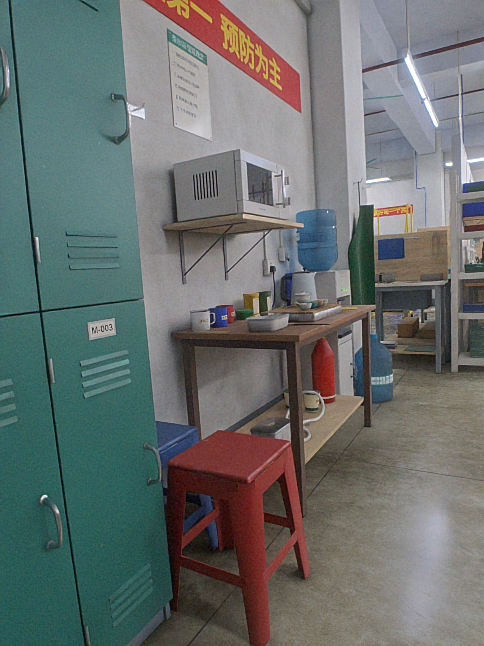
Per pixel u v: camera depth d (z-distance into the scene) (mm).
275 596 1287
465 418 2639
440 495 1787
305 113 3204
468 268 3648
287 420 1948
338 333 2821
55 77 874
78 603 939
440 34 5102
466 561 1376
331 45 3168
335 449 2323
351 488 1900
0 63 773
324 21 3168
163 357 1850
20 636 811
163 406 1851
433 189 9086
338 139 3241
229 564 1447
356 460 2173
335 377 2794
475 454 2140
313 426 2190
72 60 909
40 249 853
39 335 852
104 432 997
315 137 3327
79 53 924
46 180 862
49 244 870
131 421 1072
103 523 994
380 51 4648
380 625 1151
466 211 3956
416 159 9170
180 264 1945
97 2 963
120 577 1039
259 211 1809
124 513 1051
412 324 4555
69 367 914
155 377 1807
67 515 911
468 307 3655
